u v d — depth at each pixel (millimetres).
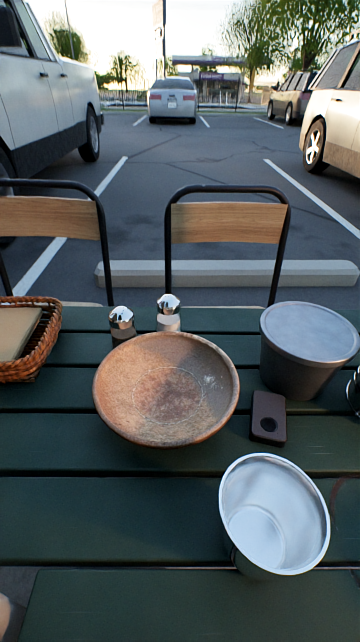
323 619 219
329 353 322
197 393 354
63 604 223
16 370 359
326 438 333
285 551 246
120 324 368
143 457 313
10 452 314
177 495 284
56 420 346
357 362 428
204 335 470
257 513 269
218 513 272
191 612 220
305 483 224
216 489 289
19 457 310
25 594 772
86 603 223
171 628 214
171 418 328
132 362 376
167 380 373
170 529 262
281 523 258
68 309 519
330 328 356
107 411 311
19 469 302
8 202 880
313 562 183
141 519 268
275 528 260
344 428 344
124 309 374
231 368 343
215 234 922
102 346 446
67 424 342
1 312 450
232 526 261
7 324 428
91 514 270
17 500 278
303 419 352
